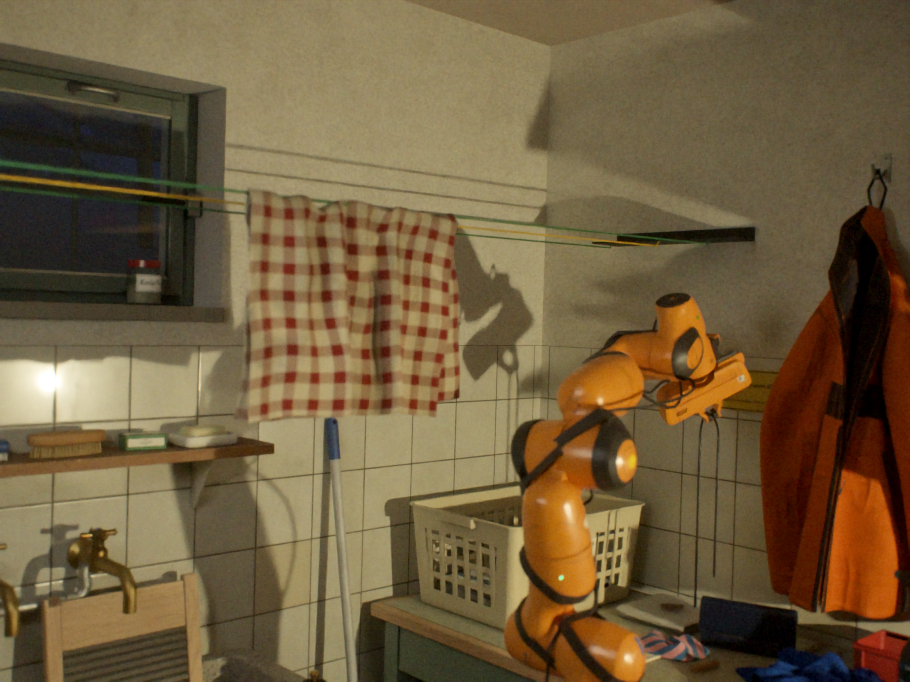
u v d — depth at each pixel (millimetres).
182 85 2063
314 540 2258
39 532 1831
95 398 1896
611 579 2369
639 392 1698
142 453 1837
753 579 2273
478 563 2188
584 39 2668
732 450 2317
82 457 1768
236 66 2084
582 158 2668
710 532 2359
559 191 2729
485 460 2631
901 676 1738
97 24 1877
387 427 2396
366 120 2324
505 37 2635
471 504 2491
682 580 2417
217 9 2050
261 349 1437
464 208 2551
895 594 1948
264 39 2129
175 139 2099
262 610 2168
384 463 2393
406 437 2439
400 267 1633
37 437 1739
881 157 2060
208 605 2077
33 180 1355
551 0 2361
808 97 2186
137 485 1960
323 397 1495
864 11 2094
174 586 1952
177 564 2025
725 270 2337
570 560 1543
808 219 2182
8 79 1863
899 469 1913
